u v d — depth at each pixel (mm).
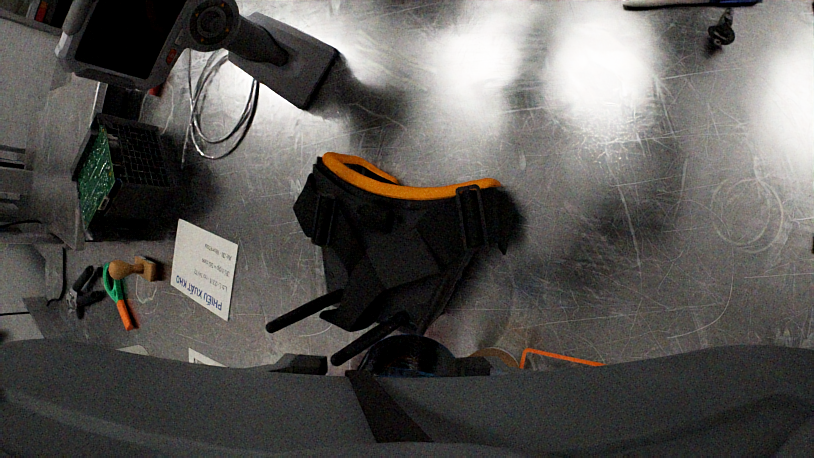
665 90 268
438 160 350
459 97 345
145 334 557
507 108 326
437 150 351
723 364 67
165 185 537
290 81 390
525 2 322
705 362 71
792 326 208
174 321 515
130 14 230
